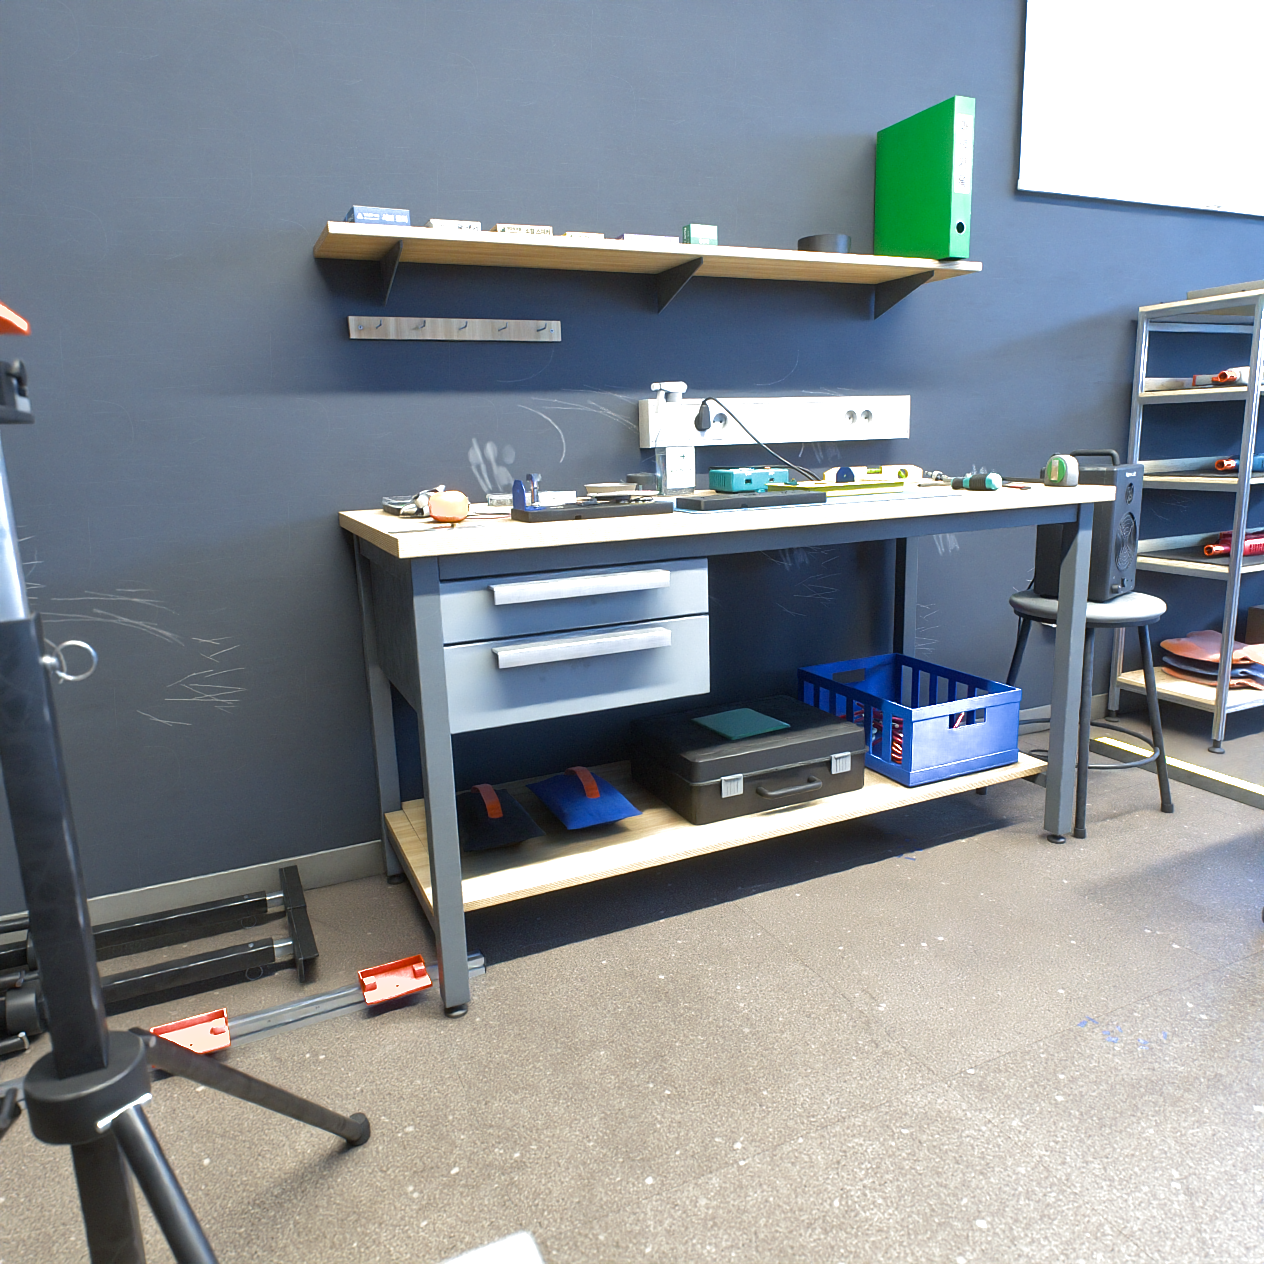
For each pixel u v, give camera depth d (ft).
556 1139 3.923
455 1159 3.831
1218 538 9.350
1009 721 6.505
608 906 5.851
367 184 5.617
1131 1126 3.896
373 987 4.829
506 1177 3.729
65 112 4.938
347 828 6.255
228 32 5.184
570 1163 3.791
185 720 5.710
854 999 4.821
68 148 4.970
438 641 4.375
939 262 6.607
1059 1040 4.452
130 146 5.085
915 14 7.004
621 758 7.052
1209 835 6.584
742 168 6.629
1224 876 5.990
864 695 6.537
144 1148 2.145
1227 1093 4.069
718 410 6.687
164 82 5.099
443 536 4.199
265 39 5.264
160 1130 4.045
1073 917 5.551
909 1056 4.371
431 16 5.605
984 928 5.461
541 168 6.036
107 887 5.689
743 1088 4.193
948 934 5.408
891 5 6.905
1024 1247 3.340
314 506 5.810
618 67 6.132
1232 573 7.903
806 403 6.993
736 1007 4.784
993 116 7.468
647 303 6.504
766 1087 4.195
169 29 5.067
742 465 7.052
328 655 6.004
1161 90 8.097
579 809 5.599
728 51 6.433
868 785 6.310
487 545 4.293
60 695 5.402
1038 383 8.167
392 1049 4.537
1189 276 8.728
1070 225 8.006
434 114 5.707
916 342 7.536
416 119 5.669
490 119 5.850
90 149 5.012
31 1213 3.625
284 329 5.564
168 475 5.439
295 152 5.425
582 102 6.073
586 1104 4.123
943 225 6.510
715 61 6.406
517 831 5.383
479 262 5.859
